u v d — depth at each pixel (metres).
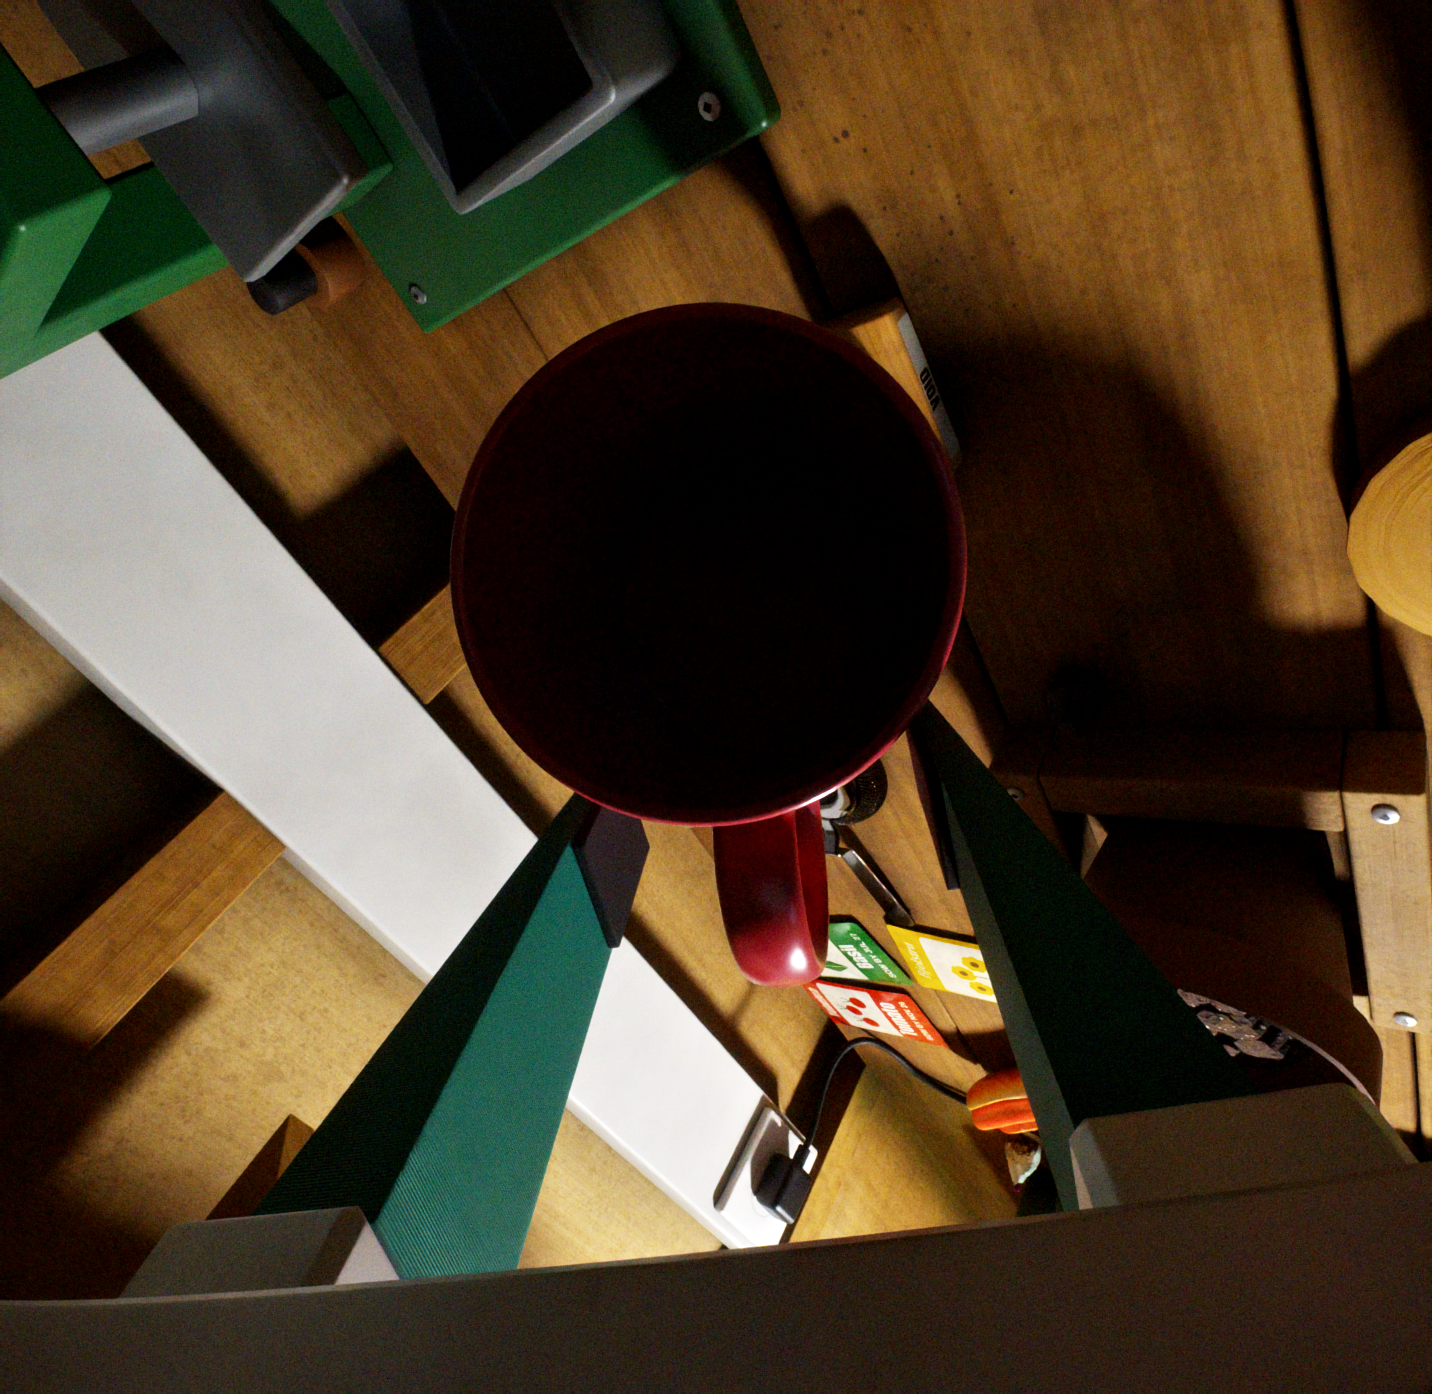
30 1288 0.360
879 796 0.462
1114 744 0.339
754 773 0.172
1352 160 0.190
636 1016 0.572
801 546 0.218
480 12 0.255
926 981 0.584
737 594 0.221
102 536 0.356
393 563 0.501
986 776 0.116
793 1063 0.769
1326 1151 0.051
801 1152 0.660
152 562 0.370
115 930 0.360
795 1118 0.769
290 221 0.189
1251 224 0.209
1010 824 0.102
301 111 0.166
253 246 0.201
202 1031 0.417
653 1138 0.579
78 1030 0.348
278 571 0.409
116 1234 0.386
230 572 0.393
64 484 0.346
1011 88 0.215
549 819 0.579
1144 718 0.336
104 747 0.391
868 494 0.204
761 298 0.293
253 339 0.445
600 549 0.199
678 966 0.665
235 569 0.395
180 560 0.378
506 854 0.500
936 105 0.226
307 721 0.418
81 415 0.351
